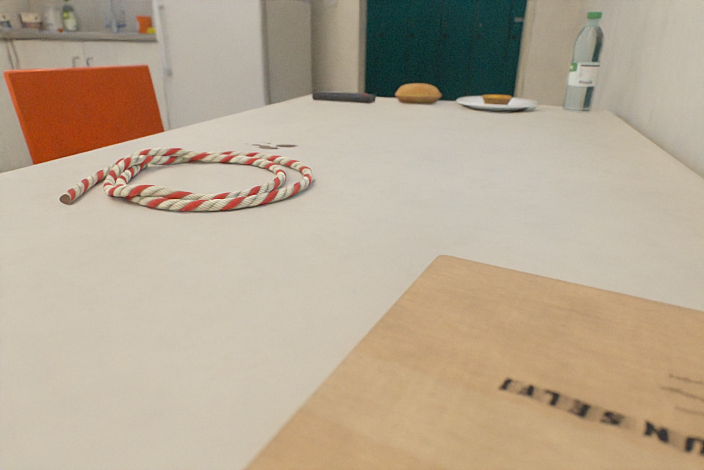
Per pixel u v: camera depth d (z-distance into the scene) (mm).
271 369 234
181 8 2200
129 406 209
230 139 764
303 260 351
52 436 193
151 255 354
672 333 262
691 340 256
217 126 874
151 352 245
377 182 547
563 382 223
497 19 4193
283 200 480
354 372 227
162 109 2486
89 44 2478
